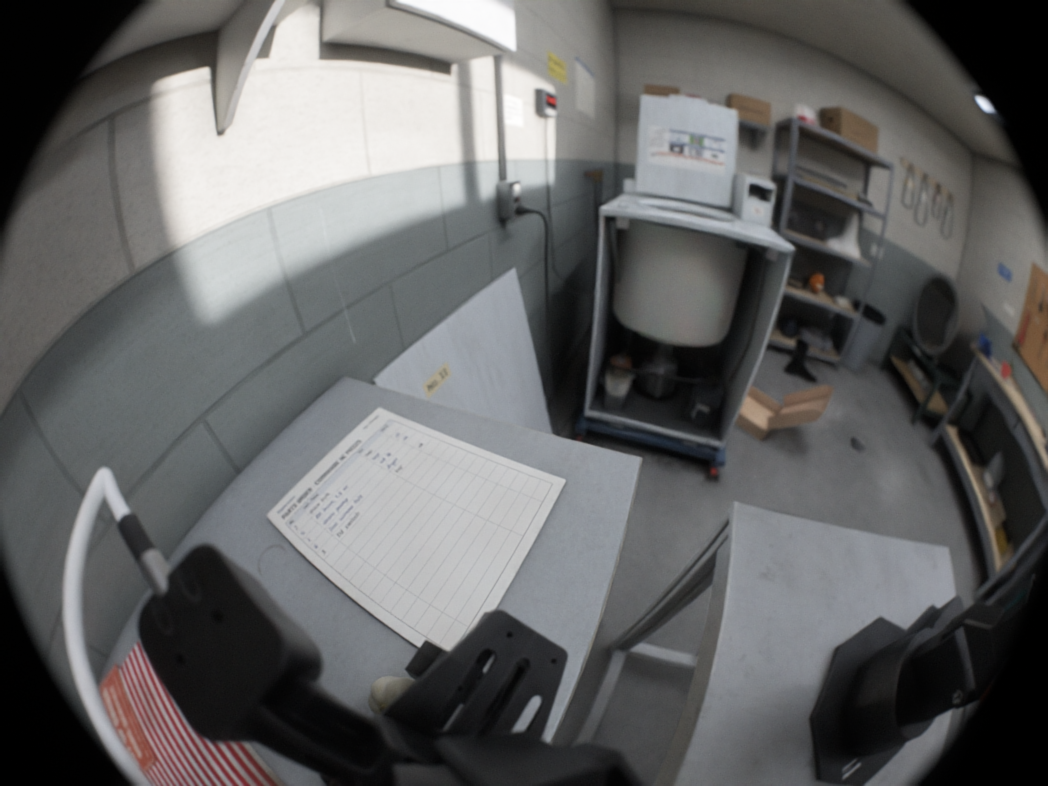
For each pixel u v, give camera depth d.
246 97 0.199
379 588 0.257
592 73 1.311
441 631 0.231
